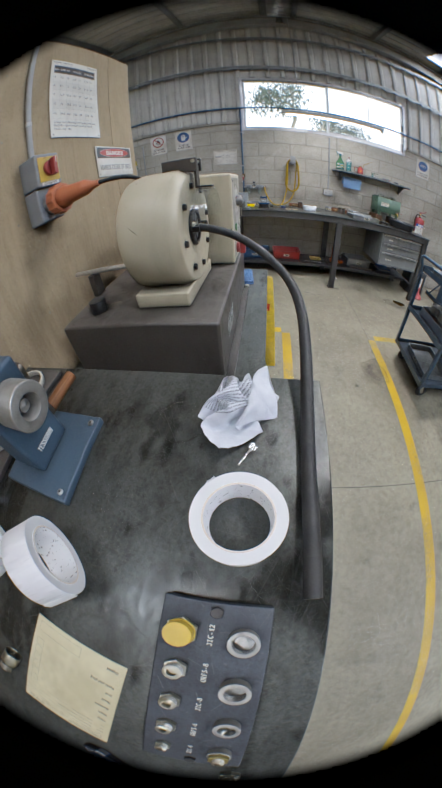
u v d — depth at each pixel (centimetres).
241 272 87.0
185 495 30.4
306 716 7.2
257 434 36.5
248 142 199.5
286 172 220.6
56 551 21.9
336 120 138.2
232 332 71.7
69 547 23.2
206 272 67.0
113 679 11.1
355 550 90.2
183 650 15.0
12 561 13.6
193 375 45.8
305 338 41.8
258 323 83.4
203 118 174.4
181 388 43.7
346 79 91.8
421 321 132.9
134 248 43.2
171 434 37.1
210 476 32.2
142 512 28.7
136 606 19.8
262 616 17.9
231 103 155.0
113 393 43.7
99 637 15.8
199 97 147.6
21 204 35.6
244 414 35.2
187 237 46.8
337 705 29.5
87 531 26.2
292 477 31.4
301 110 150.3
